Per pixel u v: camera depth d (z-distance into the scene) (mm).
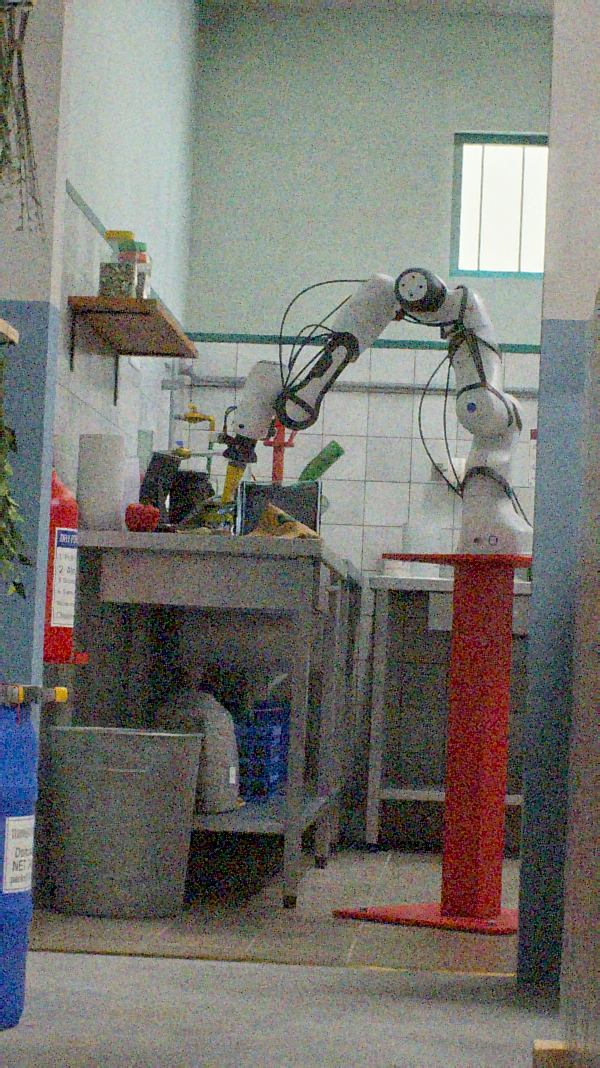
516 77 8818
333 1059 3711
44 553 4951
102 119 6715
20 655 4862
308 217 8835
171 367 8428
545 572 4811
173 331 6637
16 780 3857
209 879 6812
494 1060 3769
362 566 8751
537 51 8818
